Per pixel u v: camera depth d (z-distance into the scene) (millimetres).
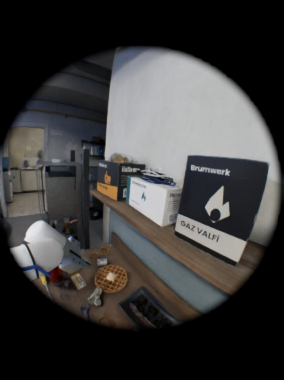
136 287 603
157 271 601
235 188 205
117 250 869
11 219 2424
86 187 877
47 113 2562
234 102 305
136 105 643
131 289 589
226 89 314
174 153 486
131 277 662
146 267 650
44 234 323
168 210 346
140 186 426
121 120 766
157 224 361
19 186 4066
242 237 198
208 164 238
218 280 184
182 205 289
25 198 3748
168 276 546
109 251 850
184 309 453
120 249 846
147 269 637
